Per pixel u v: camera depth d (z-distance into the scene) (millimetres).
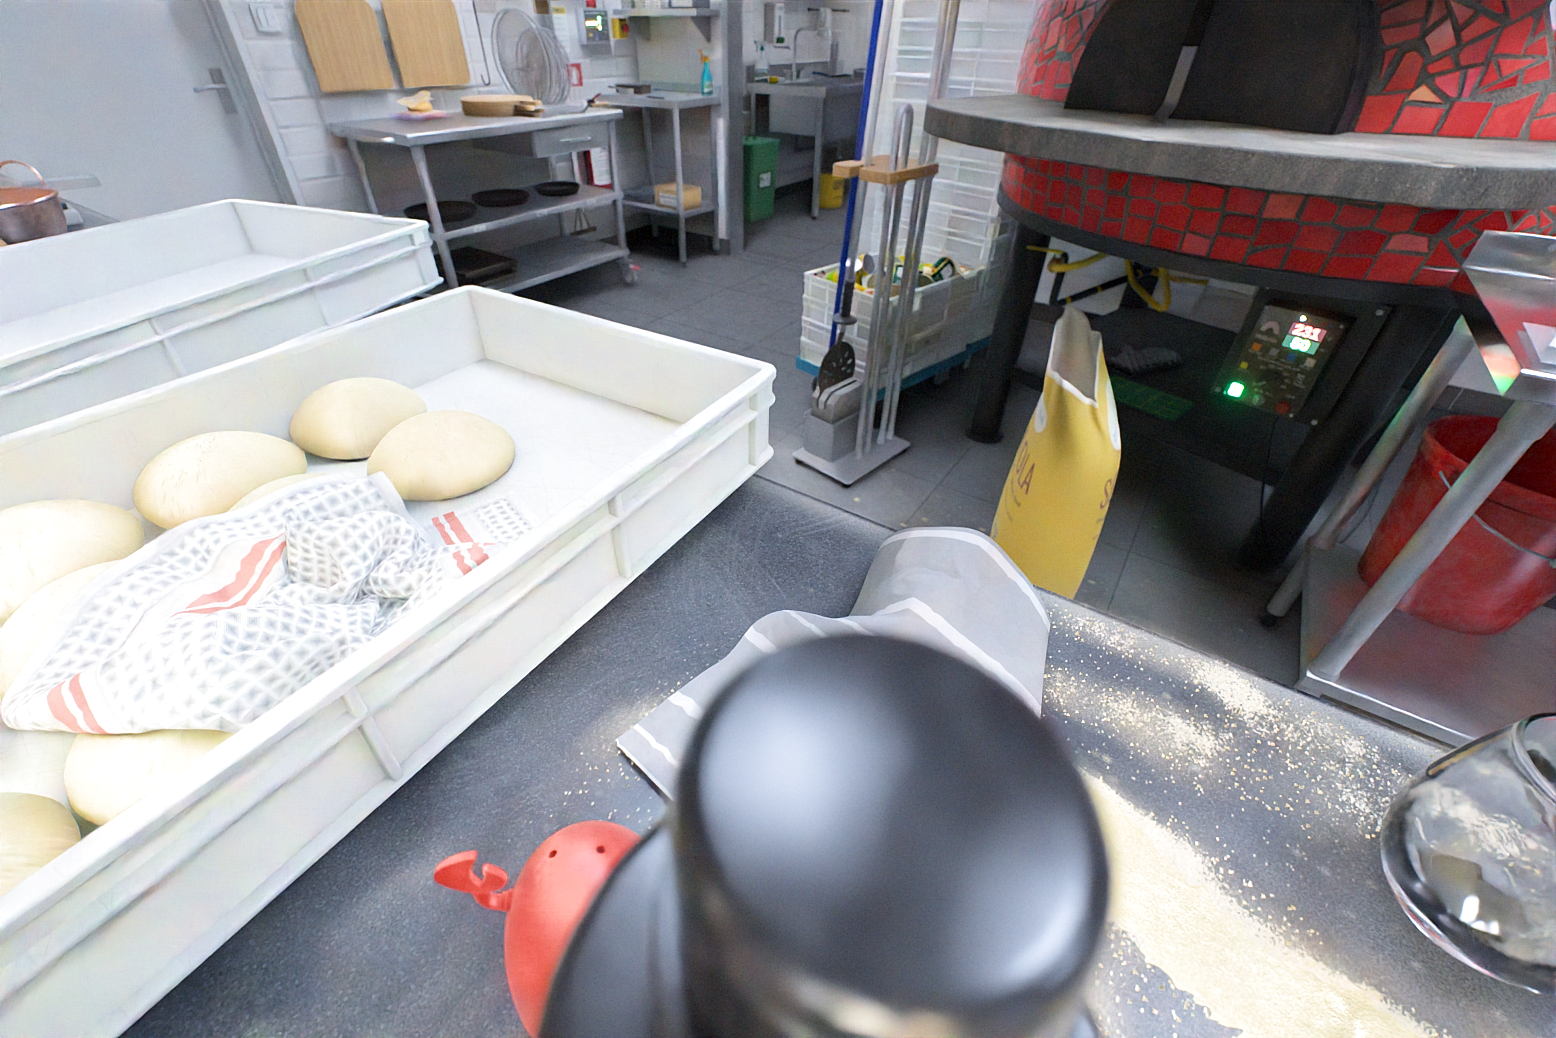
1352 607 1375
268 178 2826
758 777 52
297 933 289
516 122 2908
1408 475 1338
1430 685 1213
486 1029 262
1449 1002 272
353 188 3011
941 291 2392
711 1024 55
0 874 265
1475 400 2612
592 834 226
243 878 286
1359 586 1427
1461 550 1240
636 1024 66
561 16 3537
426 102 2940
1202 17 1218
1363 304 1457
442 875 210
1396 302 1335
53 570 416
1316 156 1011
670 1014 60
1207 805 340
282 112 2701
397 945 286
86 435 479
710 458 516
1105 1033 263
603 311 3492
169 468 484
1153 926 292
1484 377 2569
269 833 290
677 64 3903
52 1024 239
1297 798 344
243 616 333
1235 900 303
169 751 304
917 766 52
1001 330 2204
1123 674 409
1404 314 1416
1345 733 376
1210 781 351
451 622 341
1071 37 1569
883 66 1668
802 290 3795
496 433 552
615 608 451
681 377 605
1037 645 398
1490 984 278
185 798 245
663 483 455
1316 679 1225
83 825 315
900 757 53
